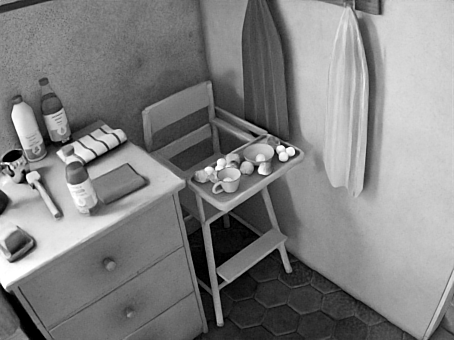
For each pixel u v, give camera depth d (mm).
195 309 1766
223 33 1840
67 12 1496
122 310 1480
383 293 1793
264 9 1492
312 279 2091
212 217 1696
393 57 1250
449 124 1196
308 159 1801
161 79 1911
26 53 1452
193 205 1759
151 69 1852
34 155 1540
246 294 2067
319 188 1830
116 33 1666
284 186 2022
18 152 1464
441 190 1326
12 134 1538
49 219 1291
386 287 1760
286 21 1528
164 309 1639
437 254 1452
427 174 1347
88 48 1616
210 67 2034
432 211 1394
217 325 1940
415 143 1333
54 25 1483
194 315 1781
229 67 1923
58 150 1600
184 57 1946
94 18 1579
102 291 1380
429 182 1354
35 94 1537
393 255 1644
